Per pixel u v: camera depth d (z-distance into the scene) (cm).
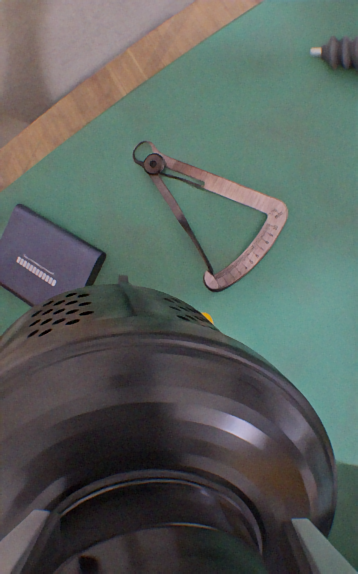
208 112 32.6
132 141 34.5
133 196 34.5
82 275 34.8
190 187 33.1
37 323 17.3
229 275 32.1
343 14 29.4
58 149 36.6
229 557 9.9
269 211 31.1
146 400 12.2
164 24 34.1
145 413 12.1
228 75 32.1
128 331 13.0
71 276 35.1
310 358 30.5
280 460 13.0
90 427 11.9
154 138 34.0
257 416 12.9
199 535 10.3
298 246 30.7
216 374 12.9
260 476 12.8
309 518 13.6
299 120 30.5
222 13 32.6
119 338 12.8
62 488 11.8
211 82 32.5
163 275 33.8
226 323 32.3
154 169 33.4
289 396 13.7
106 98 35.7
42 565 8.8
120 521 10.7
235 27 31.9
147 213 34.2
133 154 34.3
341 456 29.8
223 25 32.6
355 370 29.5
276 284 31.2
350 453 29.6
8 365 12.9
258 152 31.5
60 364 12.4
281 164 31.0
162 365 12.6
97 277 35.5
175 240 33.5
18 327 18.4
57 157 36.7
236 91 31.9
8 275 37.0
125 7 92.6
